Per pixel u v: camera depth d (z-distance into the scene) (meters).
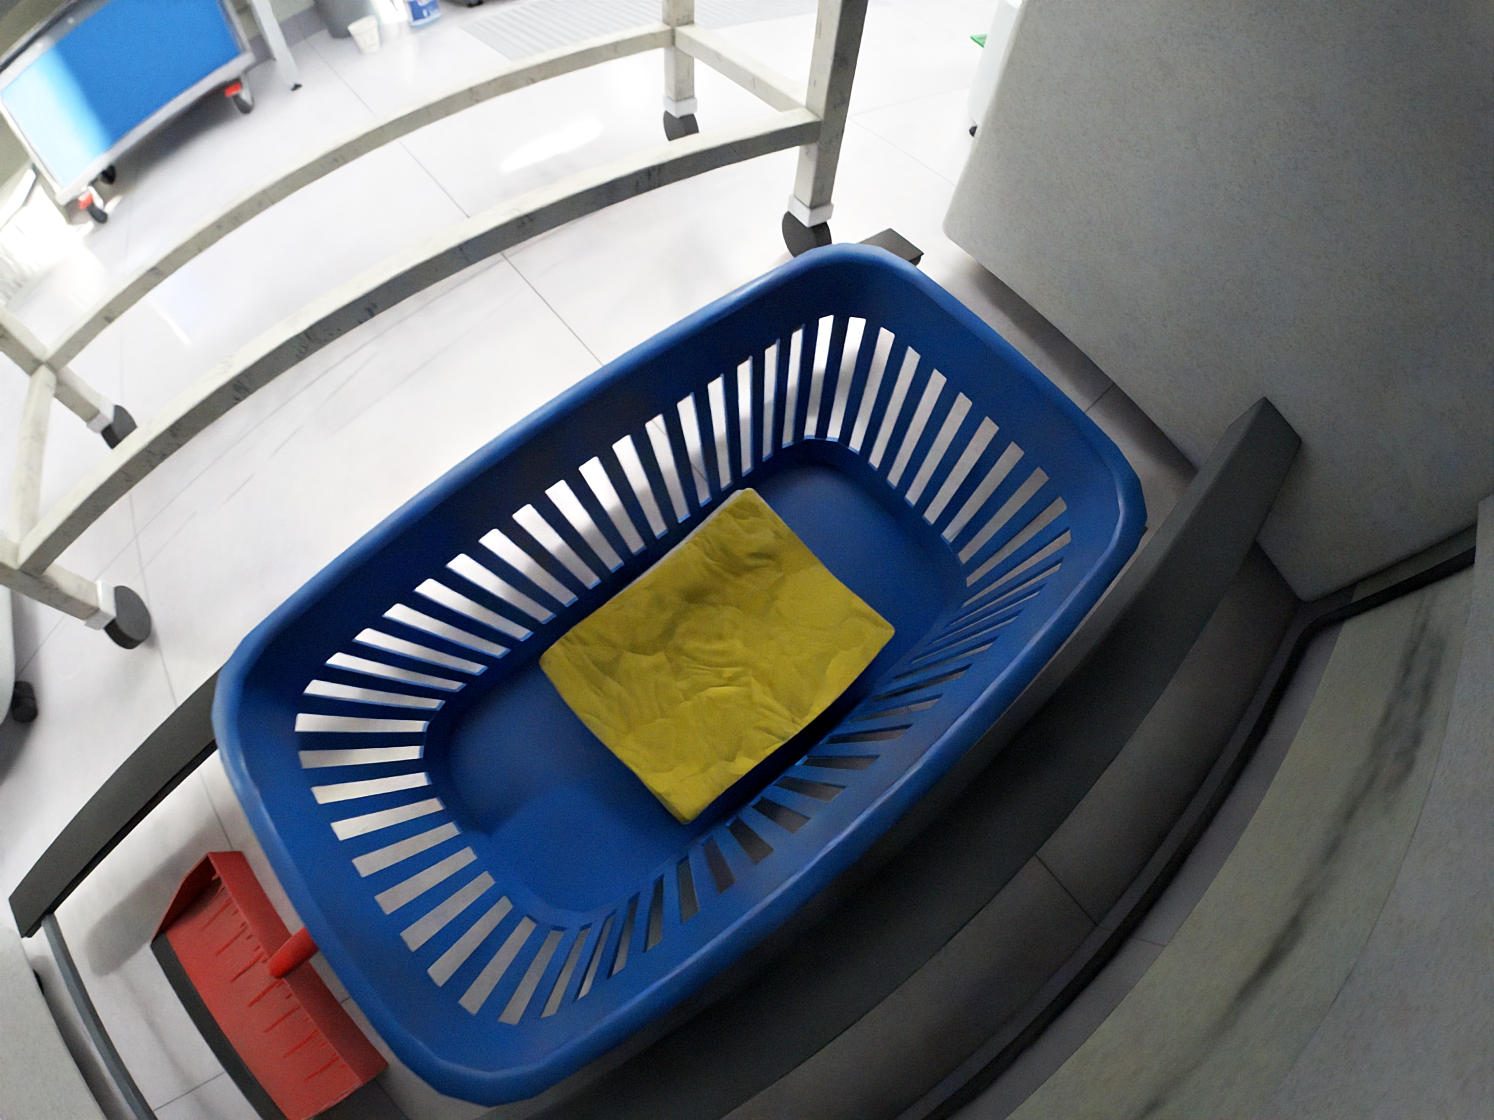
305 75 0.940
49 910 0.252
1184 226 0.399
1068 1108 0.251
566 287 0.641
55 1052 0.197
